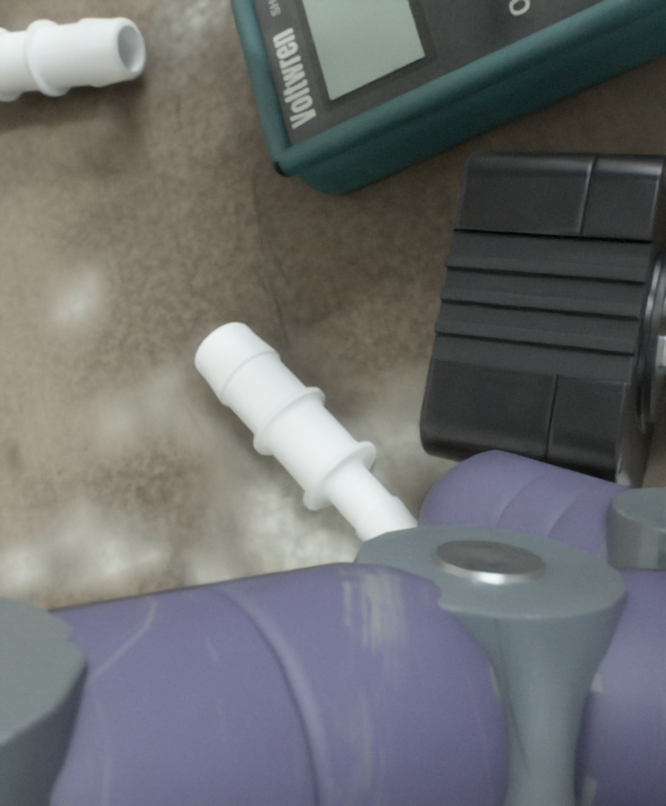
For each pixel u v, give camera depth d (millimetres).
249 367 258
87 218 318
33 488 311
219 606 54
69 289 317
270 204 289
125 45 312
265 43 259
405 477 259
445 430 197
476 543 70
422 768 52
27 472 313
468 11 235
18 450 316
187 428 290
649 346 192
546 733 59
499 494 98
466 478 103
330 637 53
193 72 308
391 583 59
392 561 66
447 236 264
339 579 60
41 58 307
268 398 254
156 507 290
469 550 68
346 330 272
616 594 62
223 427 284
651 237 185
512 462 103
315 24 253
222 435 284
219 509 281
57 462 308
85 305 313
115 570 293
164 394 295
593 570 67
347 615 55
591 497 92
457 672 55
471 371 196
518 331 194
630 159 191
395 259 269
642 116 246
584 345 188
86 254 316
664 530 79
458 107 240
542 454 189
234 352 260
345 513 245
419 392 260
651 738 59
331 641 53
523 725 59
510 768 59
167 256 302
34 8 342
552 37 222
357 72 245
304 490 270
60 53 304
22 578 307
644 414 202
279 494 274
